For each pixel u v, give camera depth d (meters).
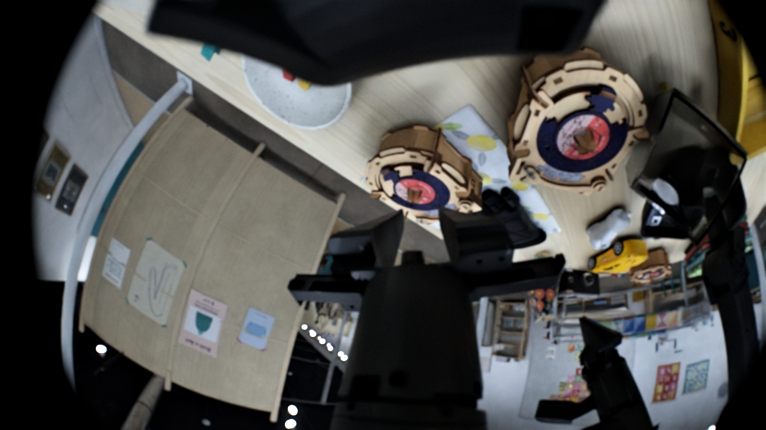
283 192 1.602
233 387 0.926
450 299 0.083
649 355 1.906
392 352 0.061
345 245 0.124
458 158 0.224
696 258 0.180
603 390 0.125
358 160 0.283
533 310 0.480
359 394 0.055
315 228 1.736
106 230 0.500
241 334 1.121
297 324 1.430
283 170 1.879
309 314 8.634
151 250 0.786
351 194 2.005
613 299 2.948
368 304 0.087
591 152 0.117
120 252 0.580
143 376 1.159
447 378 0.054
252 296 1.262
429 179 0.209
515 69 0.135
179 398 1.547
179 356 0.732
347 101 0.171
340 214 2.474
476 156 0.230
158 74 0.808
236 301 1.170
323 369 7.839
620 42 0.076
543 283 0.105
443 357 0.060
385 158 0.200
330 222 1.840
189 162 1.078
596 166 0.136
